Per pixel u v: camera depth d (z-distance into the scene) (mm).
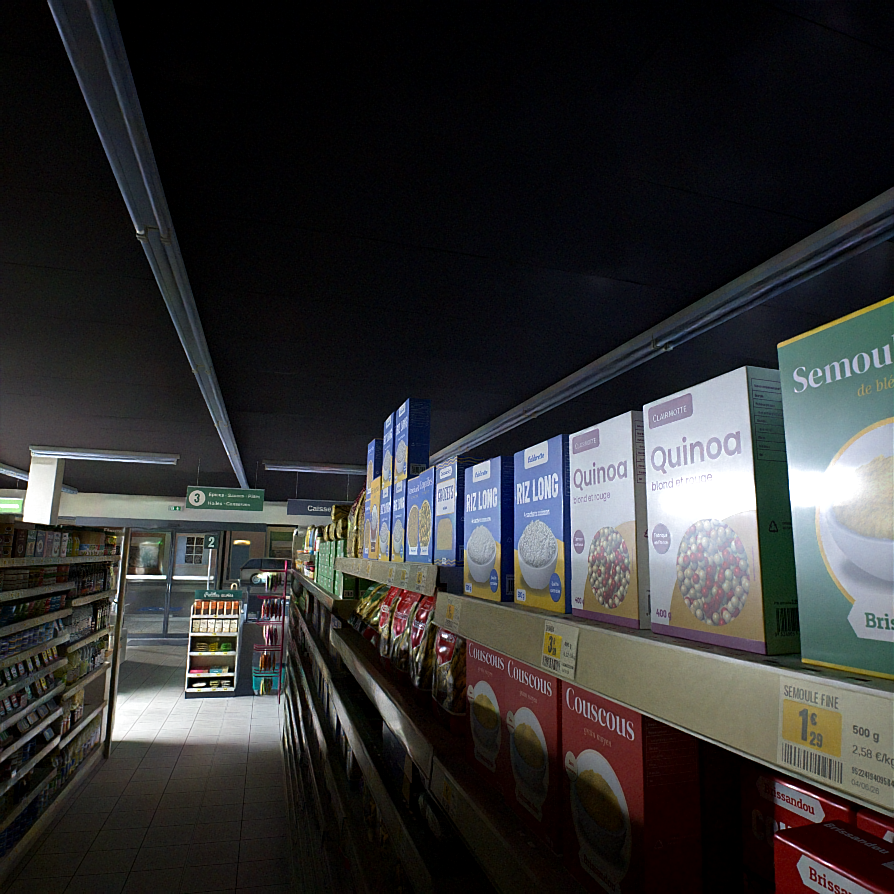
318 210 1952
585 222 1994
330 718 2199
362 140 1612
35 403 4635
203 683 7463
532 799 577
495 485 724
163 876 3280
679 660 338
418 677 1013
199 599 7880
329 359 3475
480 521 761
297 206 1930
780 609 328
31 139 1597
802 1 1152
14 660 3165
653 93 1418
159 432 5727
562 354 3318
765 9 1176
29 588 3341
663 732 419
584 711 492
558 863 513
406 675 1147
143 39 1277
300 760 3463
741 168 1687
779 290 2212
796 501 308
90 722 4926
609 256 2219
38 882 3135
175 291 2392
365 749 1287
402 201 1896
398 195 1864
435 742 816
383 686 1154
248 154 1672
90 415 5036
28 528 4462
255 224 2038
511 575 695
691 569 383
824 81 1355
